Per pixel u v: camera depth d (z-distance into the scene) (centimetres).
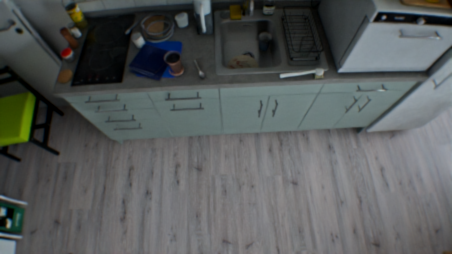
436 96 154.0
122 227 176.5
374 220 181.3
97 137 207.7
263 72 128.6
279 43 137.8
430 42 107.6
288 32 131.7
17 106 168.0
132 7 146.8
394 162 202.1
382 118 183.4
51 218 176.6
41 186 187.2
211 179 193.9
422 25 97.8
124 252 168.8
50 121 194.4
